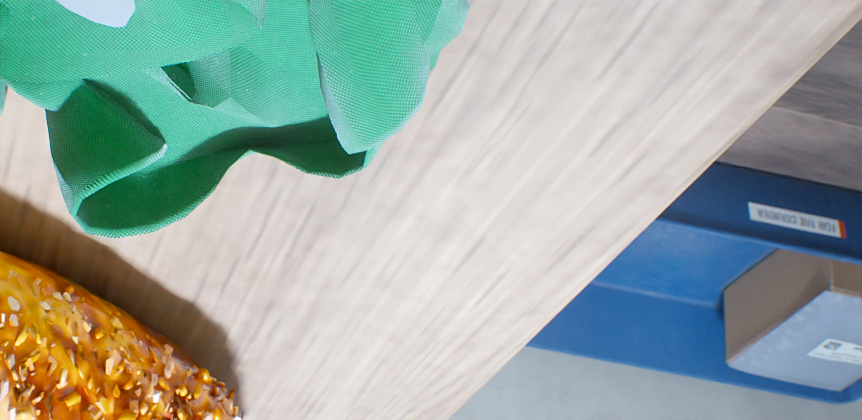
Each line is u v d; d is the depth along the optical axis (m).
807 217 1.782
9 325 0.227
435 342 0.264
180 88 0.190
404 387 0.283
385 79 0.176
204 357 0.281
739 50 0.183
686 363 2.079
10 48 0.183
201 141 0.207
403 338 0.264
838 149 1.756
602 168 0.209
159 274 0.253
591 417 2.054
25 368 0.227
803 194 1.802
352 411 0.296
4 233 0.246
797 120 1.714
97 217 0.203
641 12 0.178
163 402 0.248
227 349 0.277
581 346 2.059
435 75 0.194
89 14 0.176
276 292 0.254
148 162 0.198
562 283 0.240
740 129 0.199
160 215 0.205
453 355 0.268
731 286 2.051
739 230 1.749
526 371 2.062
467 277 0.242
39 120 0.214
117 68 0.183
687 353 2.084
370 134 0.182
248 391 0.293
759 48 0.182
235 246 0.241
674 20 0.179
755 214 1.768
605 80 0.191
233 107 0.190
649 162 0.207
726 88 0.190
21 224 0.243
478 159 0.211
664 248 1.995
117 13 0.176
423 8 0.171
